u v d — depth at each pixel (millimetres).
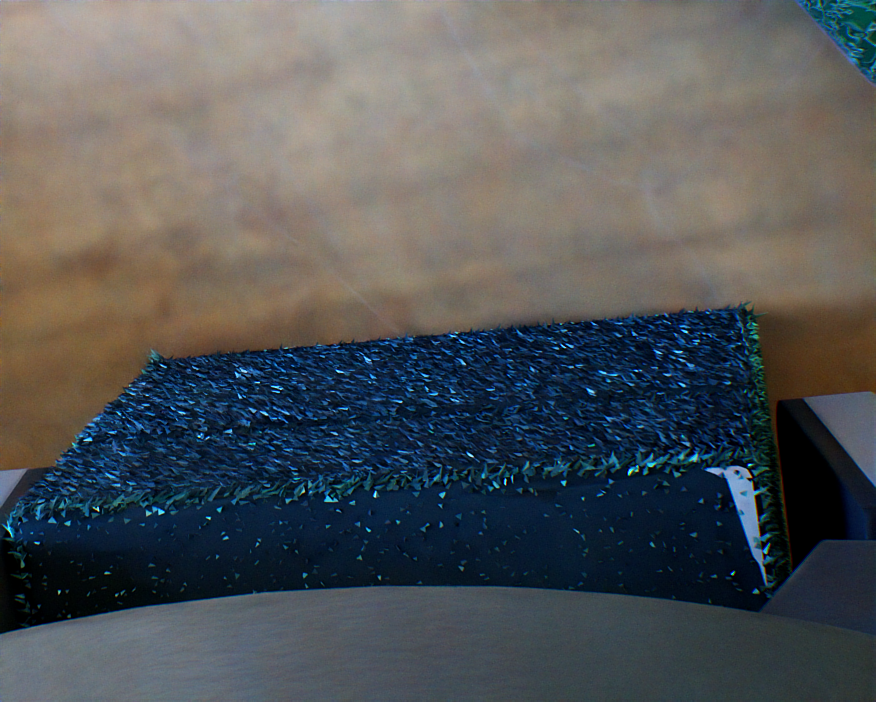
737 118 196
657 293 201
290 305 207
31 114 208
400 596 54
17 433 215
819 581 112
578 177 200
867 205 196
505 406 172
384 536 156
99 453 175
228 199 206
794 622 54
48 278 211
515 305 203
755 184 197
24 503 163
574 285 202
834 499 156
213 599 55
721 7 194
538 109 199
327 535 156
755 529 151
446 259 204
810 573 114
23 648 54
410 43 200
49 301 212
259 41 203
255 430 176
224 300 208
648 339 186
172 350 210
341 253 205
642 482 151
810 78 194
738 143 197
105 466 170
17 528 161
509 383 178
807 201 197
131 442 177
